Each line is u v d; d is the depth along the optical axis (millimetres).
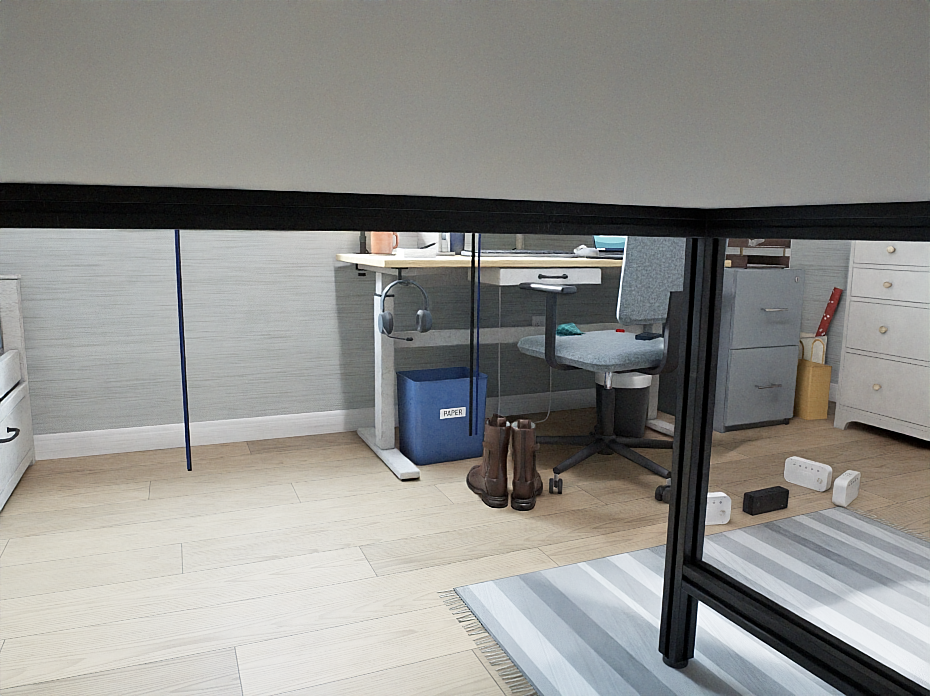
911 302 2667
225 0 162
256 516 1983
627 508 2084
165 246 2507
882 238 864
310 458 2516
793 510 2073
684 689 1221
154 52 208
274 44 200
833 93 251
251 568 1668
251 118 328
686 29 180
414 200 920
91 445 2492
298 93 270
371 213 909
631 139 381
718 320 1187
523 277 2310
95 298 2439
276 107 300
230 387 2676
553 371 3253
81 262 2403
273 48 205
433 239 2593
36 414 2416
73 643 1332
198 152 462
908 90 241
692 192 776
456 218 962
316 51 208
